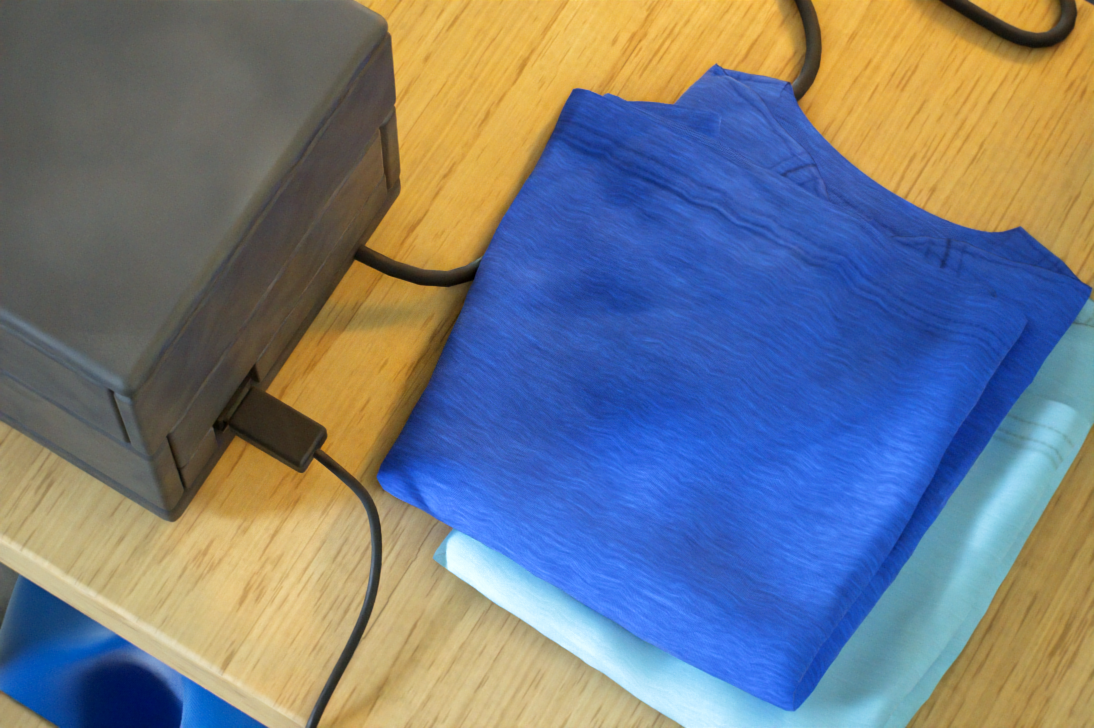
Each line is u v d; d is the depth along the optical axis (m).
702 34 0.992
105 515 0.925
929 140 0.979
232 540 0.923
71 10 0.848
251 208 0.826
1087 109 0.984
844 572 0.895
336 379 0.943
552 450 0.916
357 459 0.933
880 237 0.948
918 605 0.906
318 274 0.919
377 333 0.950
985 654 0.913
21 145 0.832
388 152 0.921
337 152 0.869
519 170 0.972
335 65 0.843
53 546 0.921
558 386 0.926
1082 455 0.938
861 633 0.904
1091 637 0.915
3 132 0.833
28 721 1.022
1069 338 0.947
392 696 0.905
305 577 0.919
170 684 1.786
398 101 0.981
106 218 0.823
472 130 0.977
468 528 0.901
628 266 0.939
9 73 0.840
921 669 0.893
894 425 0.918
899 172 0.974
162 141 0.833
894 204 0.968
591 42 0.990
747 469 0.913
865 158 0.976
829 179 0.968
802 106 0.983
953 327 0.932
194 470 0.904
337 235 0.916
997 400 0.927
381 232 0.963
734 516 0.907
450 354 0.927
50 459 0.932
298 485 0.930
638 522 0.899
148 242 0.821
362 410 0.940
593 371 0.926
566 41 0.990
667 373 0.919
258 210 0.828
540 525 0.896
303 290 0.913
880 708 0.885
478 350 0.927
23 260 0.818
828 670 0.898
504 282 0.939
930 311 0.938
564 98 0.982
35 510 0.925
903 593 0.909
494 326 0.931
